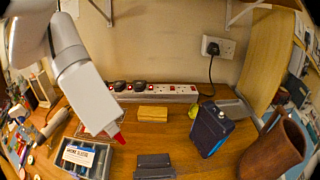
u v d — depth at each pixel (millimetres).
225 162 221
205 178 197
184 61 474
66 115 325
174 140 293
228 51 387
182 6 328
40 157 181
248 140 259
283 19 114
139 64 489
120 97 404
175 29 390
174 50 445
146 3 326
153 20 370
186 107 396
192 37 406
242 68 468
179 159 247
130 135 306
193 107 370
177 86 427
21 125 243
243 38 373
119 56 465
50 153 210
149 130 321
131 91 405
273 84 241
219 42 368
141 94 393
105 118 130
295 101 327
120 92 401
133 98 405
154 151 267
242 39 377
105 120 130
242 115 330
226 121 176
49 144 234
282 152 75
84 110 117
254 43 315
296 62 132
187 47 434
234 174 187
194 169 221
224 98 430
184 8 333
